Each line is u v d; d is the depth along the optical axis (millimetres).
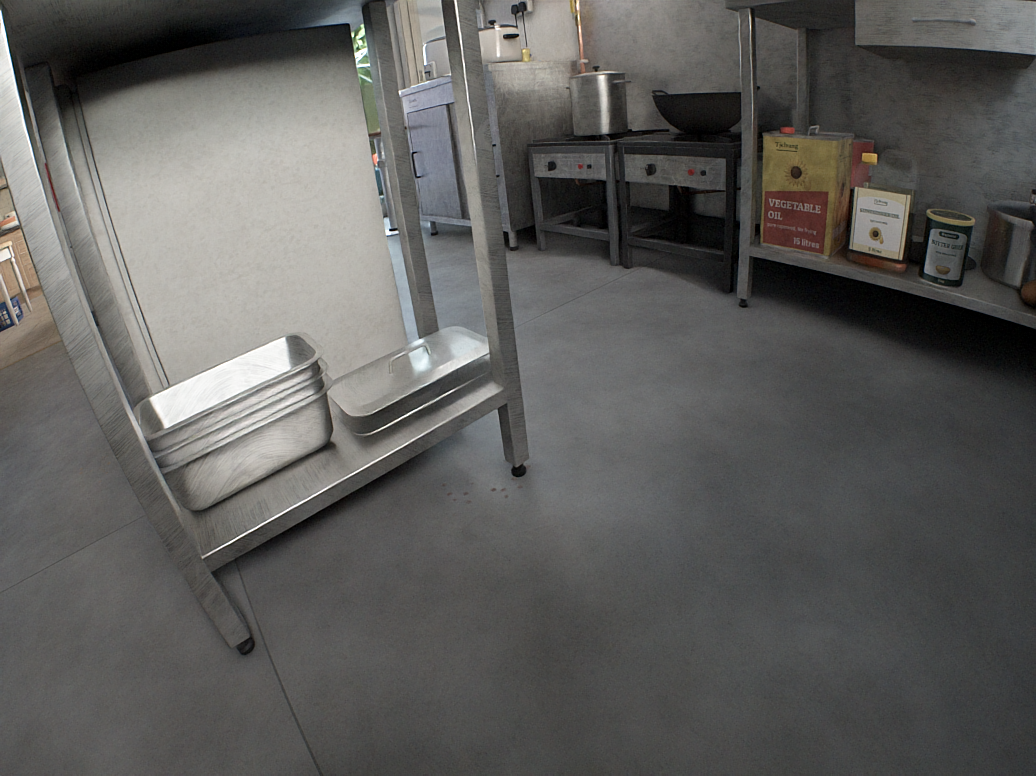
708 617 649
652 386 1208
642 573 741
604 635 657
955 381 1004
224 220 789
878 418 950
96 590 791
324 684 629
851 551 684
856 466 843
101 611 744
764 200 1366
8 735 499
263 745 545
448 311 1836
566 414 1156
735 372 1207
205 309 809
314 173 874
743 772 456
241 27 718
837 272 1235
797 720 491
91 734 530
